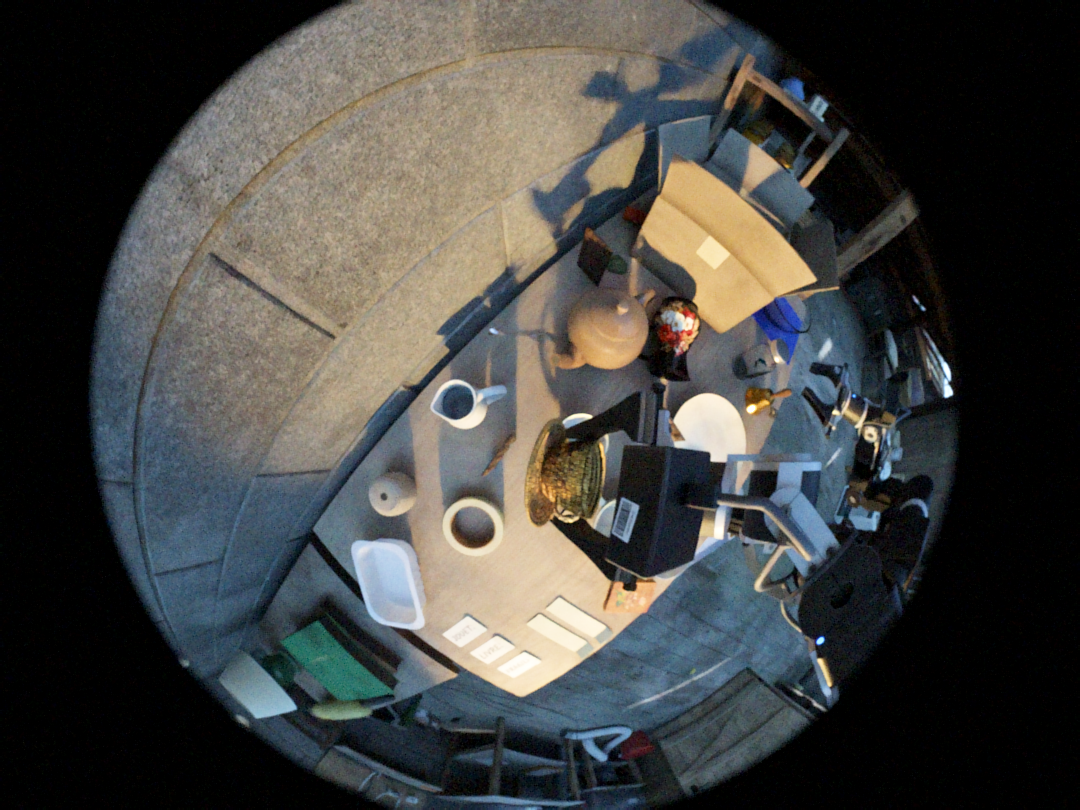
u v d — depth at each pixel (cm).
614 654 101.3
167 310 5.7
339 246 17.8
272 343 17.9
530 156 25.7
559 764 50.7
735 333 51.8
